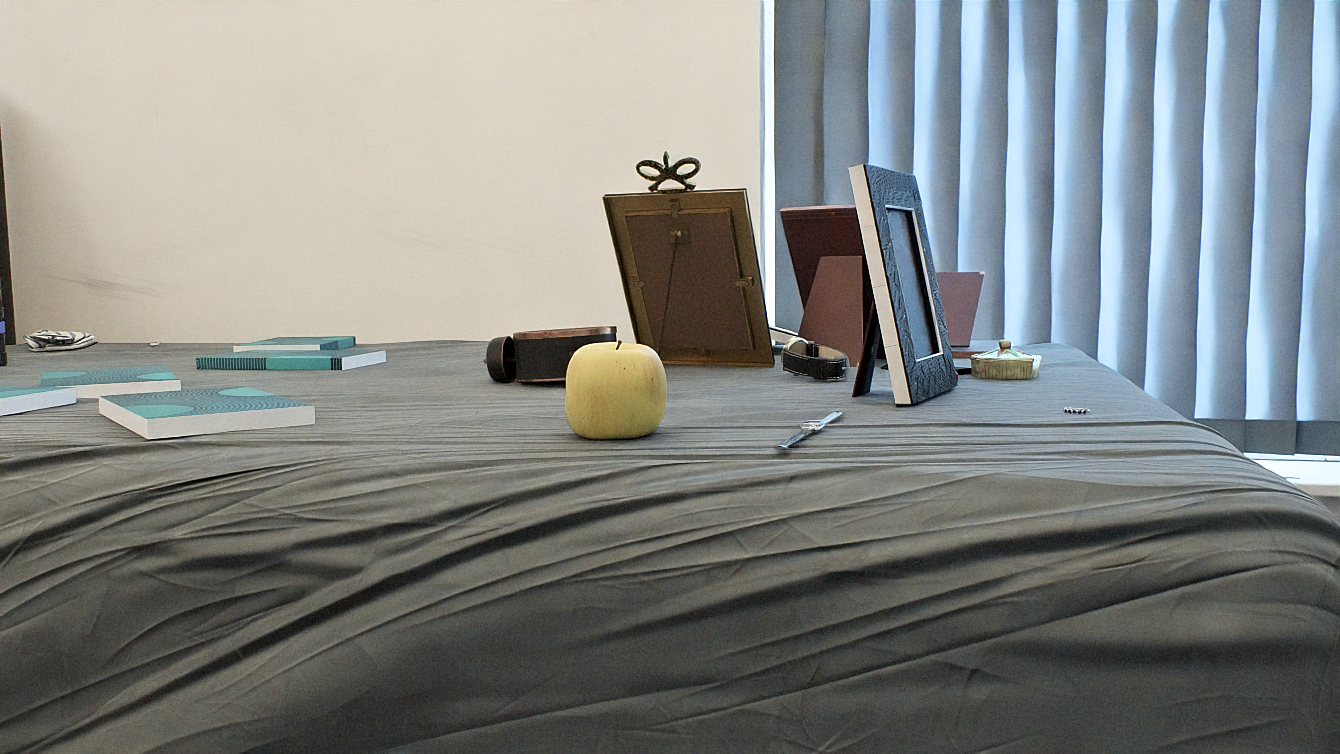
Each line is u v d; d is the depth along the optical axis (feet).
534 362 3.859
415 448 2.596
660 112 6.105
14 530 2.555
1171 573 1.981
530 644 2.253
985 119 5.903
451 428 2.911
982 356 3.980
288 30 6.584
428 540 2.316
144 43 6.823
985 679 2.055
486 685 2.291
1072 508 2.078
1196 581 1.969
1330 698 1.955
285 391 3.869
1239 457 2.401
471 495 2.345
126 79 6.878
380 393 3.740
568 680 2.257
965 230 6.009
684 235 4.327
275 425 2.959
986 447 2.508
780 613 2.134
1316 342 5.647
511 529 2.280
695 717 2.199
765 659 2.153
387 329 6.630
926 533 2.098
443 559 2.292
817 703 2.137
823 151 6.090
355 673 2.294
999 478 2.179
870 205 3.188
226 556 2.417
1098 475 2.161
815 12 6.042
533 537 2.268
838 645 2.115
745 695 2.171
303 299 6.743
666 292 4.503
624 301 6.263
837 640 2.115
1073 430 2.731
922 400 3.274
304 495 2.440
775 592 2.131
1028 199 5.898
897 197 3.418
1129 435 2.647
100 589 2.490
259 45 6.639
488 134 6.354
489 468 2.431
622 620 2.210
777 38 6.158
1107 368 4.478
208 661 2.427
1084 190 5.820
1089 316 5.863
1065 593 2.012
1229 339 5.723
